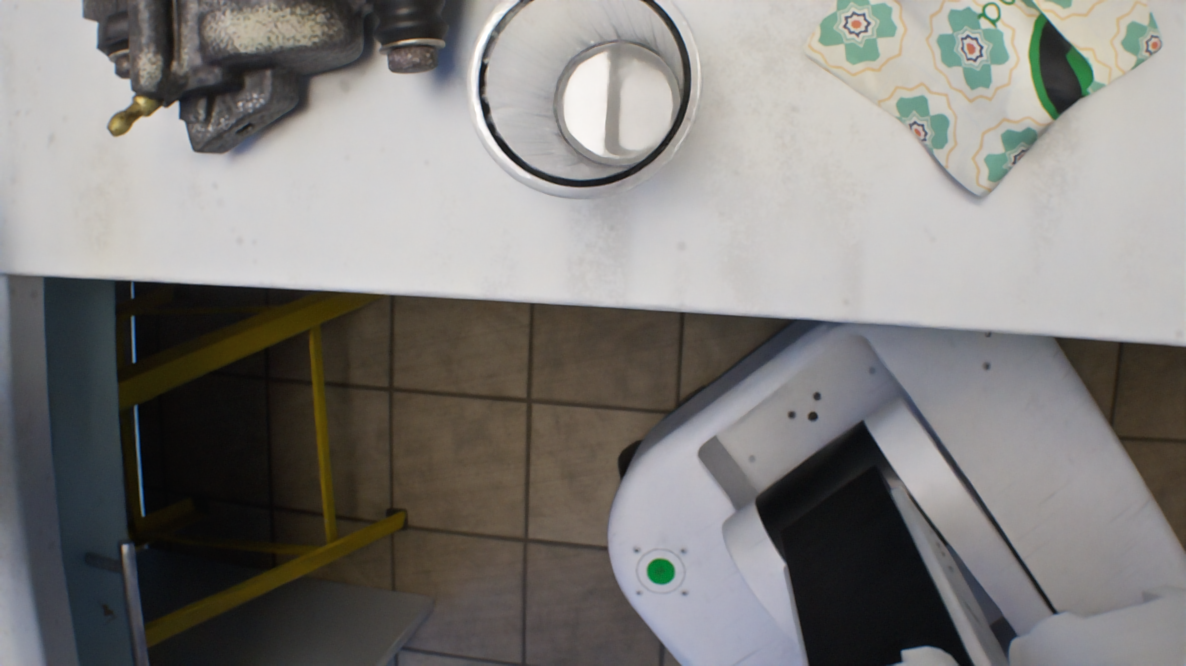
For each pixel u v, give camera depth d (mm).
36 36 474
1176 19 391
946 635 536
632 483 1001
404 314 1407
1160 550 925
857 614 621
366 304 1414
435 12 382
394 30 373
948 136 399
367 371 1427
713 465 1032
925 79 404
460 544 1441
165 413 1490
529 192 445
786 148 427
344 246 462
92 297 627
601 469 1395
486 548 1435
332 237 462
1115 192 407
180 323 1465
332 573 1480
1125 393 1272
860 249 428
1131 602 937
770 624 996
